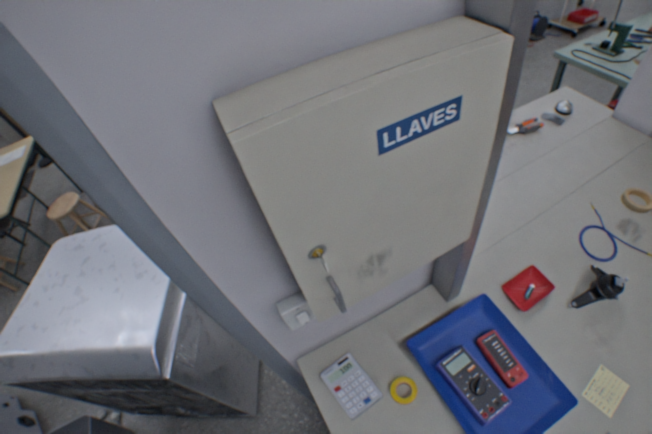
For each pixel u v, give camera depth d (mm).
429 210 501
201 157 375
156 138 333
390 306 943
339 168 356
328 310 564
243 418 1654
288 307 639
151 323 1016
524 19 354
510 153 1274
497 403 700
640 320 787
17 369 1006
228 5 282
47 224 2981
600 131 1286
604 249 940
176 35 278
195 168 380
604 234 974
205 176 394
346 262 487
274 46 329
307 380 846
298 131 301
